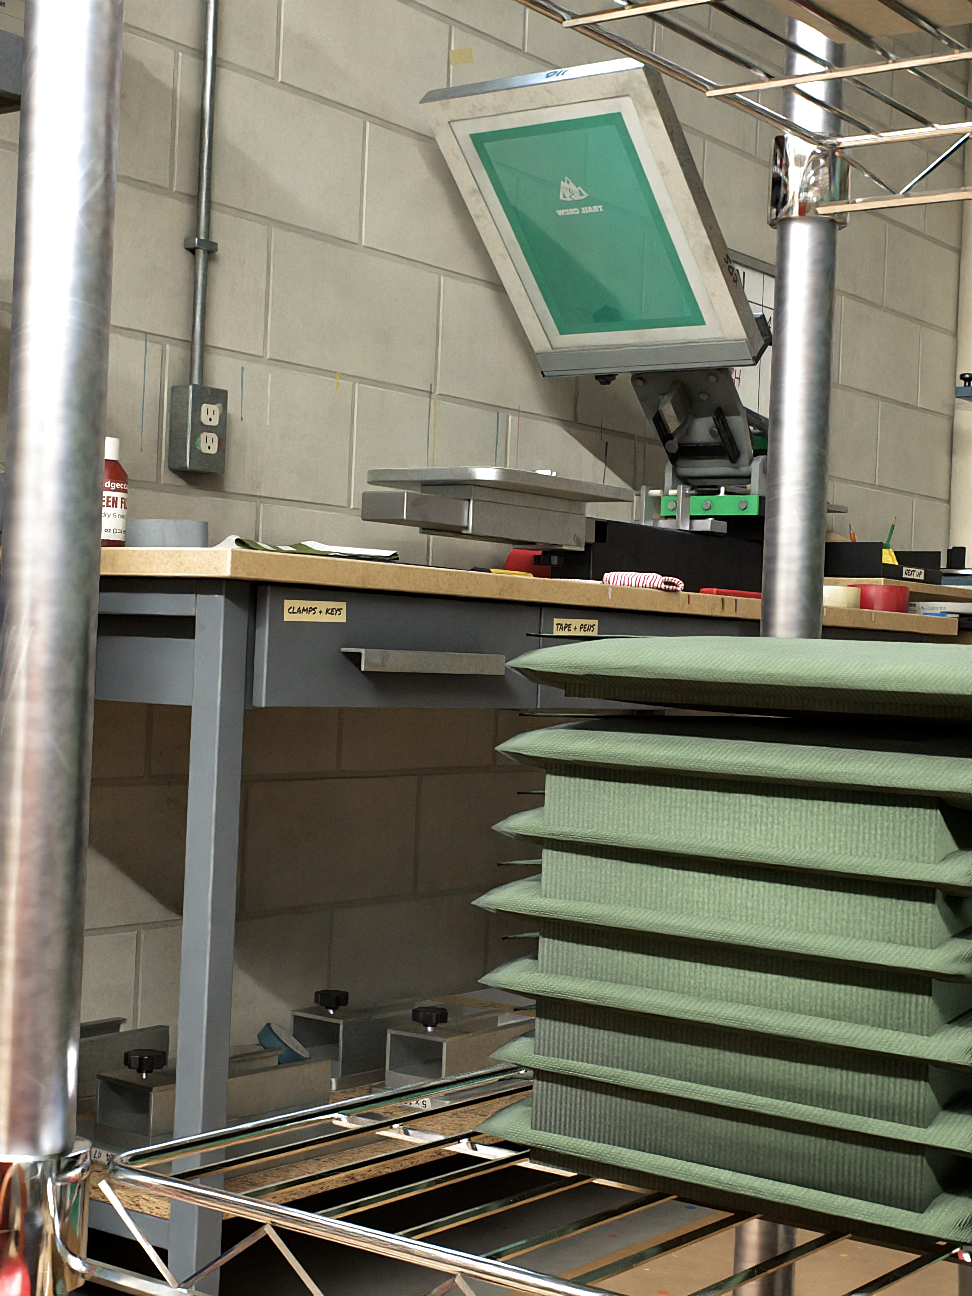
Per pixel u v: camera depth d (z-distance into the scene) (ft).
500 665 7.897
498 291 11.306
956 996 1.779
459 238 10.997
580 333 10.910
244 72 9.632
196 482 9.451
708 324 10.449
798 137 3.050
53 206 1.925
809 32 3.149
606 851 1.935
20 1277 1.908
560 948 1.963
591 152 10.004
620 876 1.925
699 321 10.459
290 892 10.066
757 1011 1.827
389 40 10.471
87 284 1.937
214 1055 6.920
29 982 1.924
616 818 1.929
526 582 8.104
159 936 9.352
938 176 15.885
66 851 1.937
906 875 1.727
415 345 10.722
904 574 12.244
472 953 11.299
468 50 11.007
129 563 7.014
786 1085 1.816
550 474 9.463
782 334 3.162
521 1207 9.775
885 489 15.324
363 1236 1.771
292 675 7.098
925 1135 1.728
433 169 10.797
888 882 1.763
